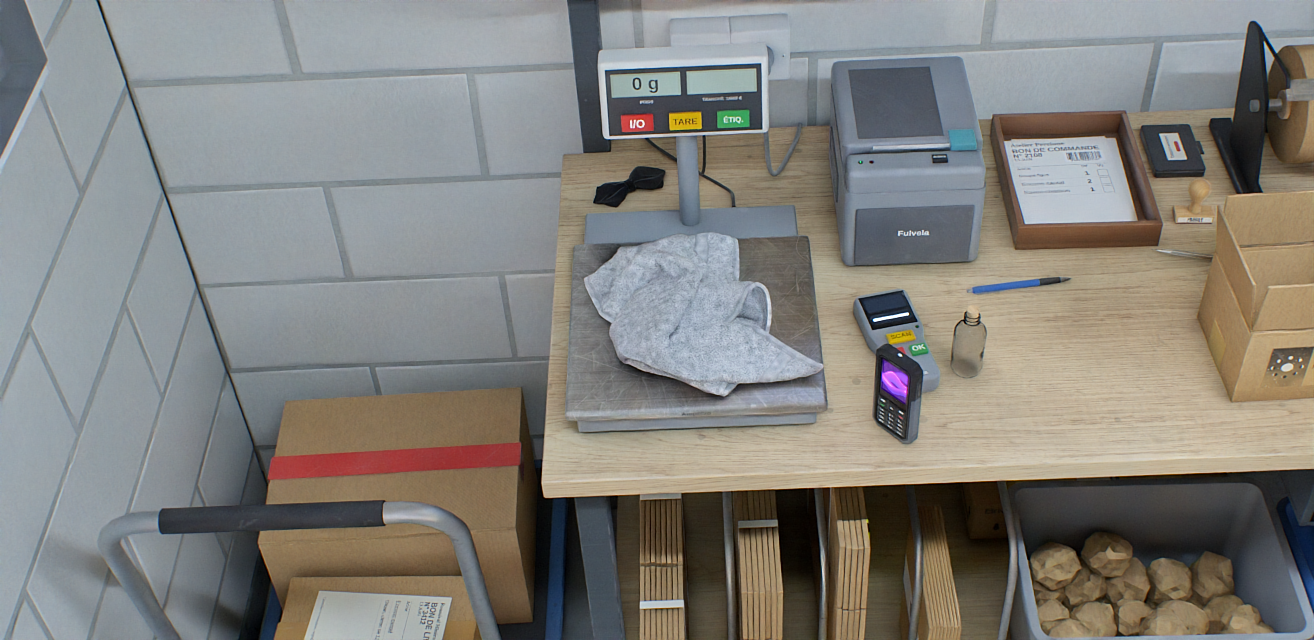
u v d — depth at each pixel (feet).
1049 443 6.000
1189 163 7.103
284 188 7.896
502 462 8.165
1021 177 7.126
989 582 8.488
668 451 6.057
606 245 6.670
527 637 8.352
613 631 6.889
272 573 8.036
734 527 8.664
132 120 7.494
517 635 8.364
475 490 8.042
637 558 8.711
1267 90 6.702
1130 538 8.059
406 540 7.890
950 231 6.593
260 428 9.140
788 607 8.428
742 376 5.999
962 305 6.571
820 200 7.109
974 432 6.057
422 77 7.430
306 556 7.949
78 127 6.831
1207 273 6.646
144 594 6.320
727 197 7.153
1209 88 7.526
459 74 7.424
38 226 6.383
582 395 6.040
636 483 5.983
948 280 6.686
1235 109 7.073
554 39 7.287
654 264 6.320
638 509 8.964
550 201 7.970
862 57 7.384
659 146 7.451
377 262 8.243
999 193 7.088
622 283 6.342
